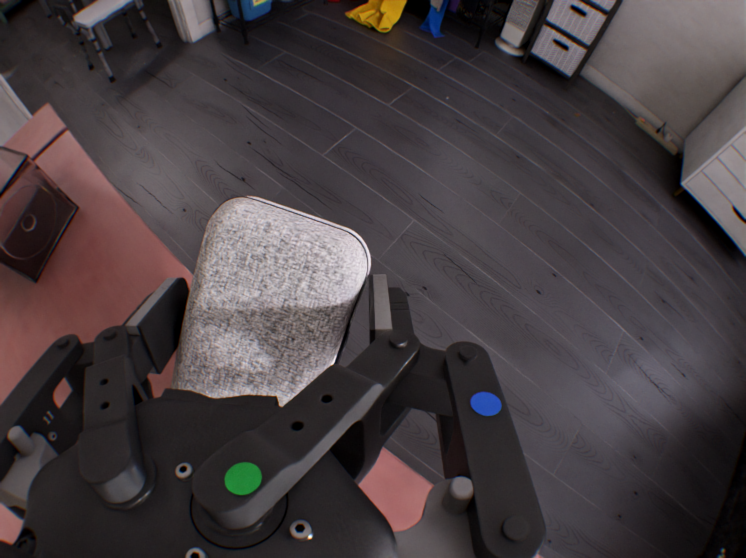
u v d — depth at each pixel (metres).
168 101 1.297
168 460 0.061
